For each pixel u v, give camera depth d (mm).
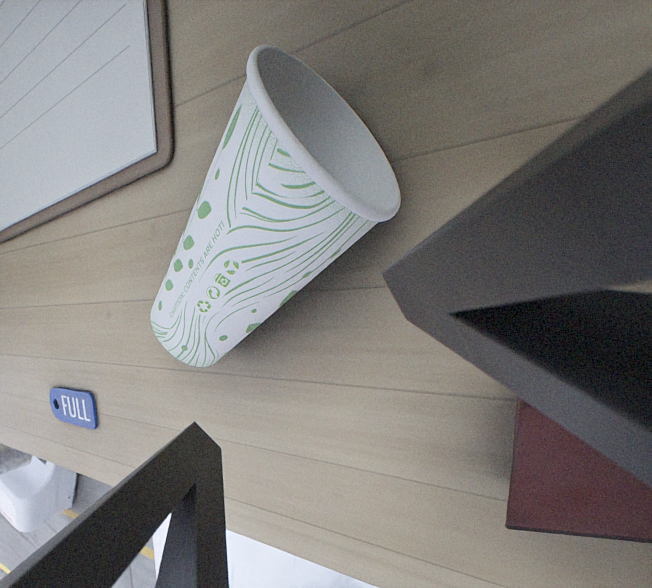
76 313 334
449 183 155
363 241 181
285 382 234
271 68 147
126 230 266
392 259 176
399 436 204
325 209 136
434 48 144
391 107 157
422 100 151
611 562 168
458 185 153
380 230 175
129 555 55
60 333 360
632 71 119
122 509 58
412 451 202
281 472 261
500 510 187
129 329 301
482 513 193
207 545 70
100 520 54
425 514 211
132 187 250
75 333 346
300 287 178
